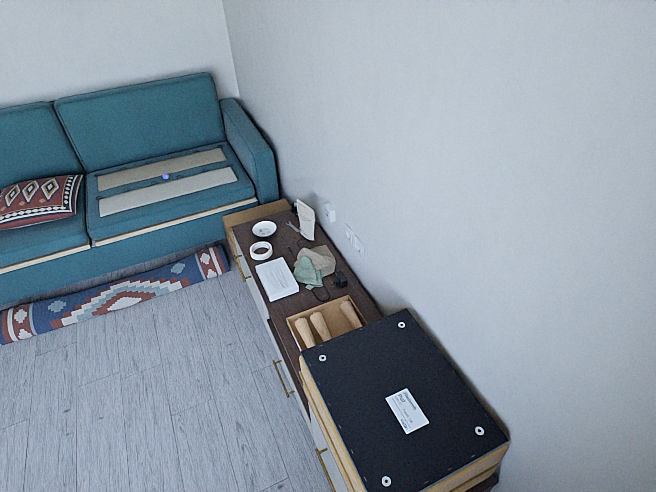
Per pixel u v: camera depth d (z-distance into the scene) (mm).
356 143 1445
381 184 1365
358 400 1160
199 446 1747
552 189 745
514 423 1081
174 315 2277
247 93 2779
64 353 2115
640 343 678
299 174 2222
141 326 2228
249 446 1741
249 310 2286
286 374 1813
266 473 1660
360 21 1174
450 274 1145
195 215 2407
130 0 2439
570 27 625
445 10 854
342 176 1661
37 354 2116
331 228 1998
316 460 1690
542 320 870
